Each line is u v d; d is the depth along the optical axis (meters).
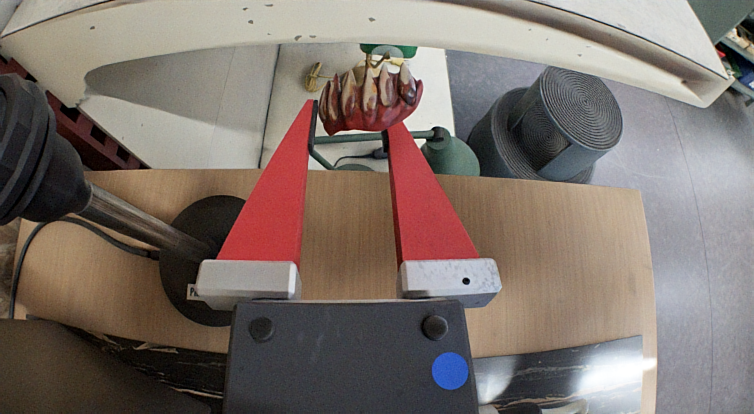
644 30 0.153
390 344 0.077
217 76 0.569
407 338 0.078
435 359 0.075
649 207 1.164
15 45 0.140
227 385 0.069
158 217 0.241
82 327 0.211
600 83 0.780
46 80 0.185
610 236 0.258
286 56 1.018
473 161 0.695
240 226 0.108
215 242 0.206
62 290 0.217
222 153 0.634
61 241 0.228
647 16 0.159
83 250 0.228
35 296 0.212
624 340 0.231
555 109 0.740
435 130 0.583
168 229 0.148
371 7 0.164
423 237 0.109
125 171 0.249
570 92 0.758
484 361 0.224
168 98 0.406
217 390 0.207
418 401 0.069
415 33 0.183
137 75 0.324
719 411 0.914
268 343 0.076
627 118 1.283
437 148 0.600
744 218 1.207
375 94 0.127
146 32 0.166
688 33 0.164
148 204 0.243
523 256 0.249
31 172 0.054
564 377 0.221
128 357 0.207
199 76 0.494
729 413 0.907
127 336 0.214
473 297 0.100
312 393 0.070
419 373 0.073
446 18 0.169
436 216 0.115
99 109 0.267
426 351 0.077
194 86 0.481
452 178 0.263
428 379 0.073
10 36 0.131
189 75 0.458
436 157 0.629
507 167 0.924
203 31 0.173
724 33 1.010
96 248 0.230
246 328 0.077
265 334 0.075
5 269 0.212
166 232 0.145
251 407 0.066
